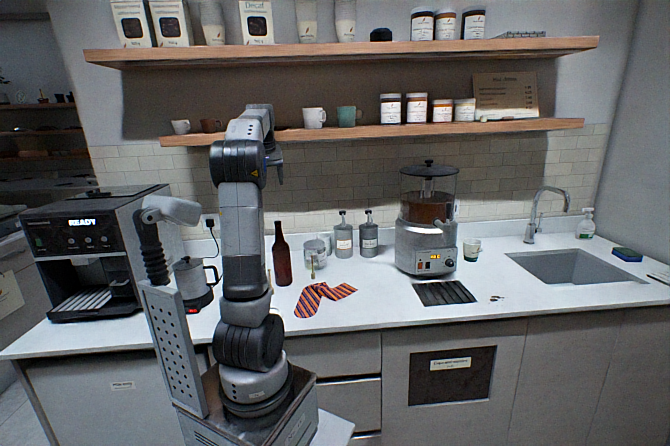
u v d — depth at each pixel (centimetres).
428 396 117.0
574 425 127.8
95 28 123.9
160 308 58.8
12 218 216.6
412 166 128.2
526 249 150.5
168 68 128.1
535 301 109.7
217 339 62.4
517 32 120.2
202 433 66.7
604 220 160.8
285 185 149.5
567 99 147.7
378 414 117.1
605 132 153.9
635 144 142.7
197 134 121.7
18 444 162.9
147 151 139.7
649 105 135.7
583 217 166.7
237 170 57.9
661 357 119.5
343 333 105.0
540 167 157.0
